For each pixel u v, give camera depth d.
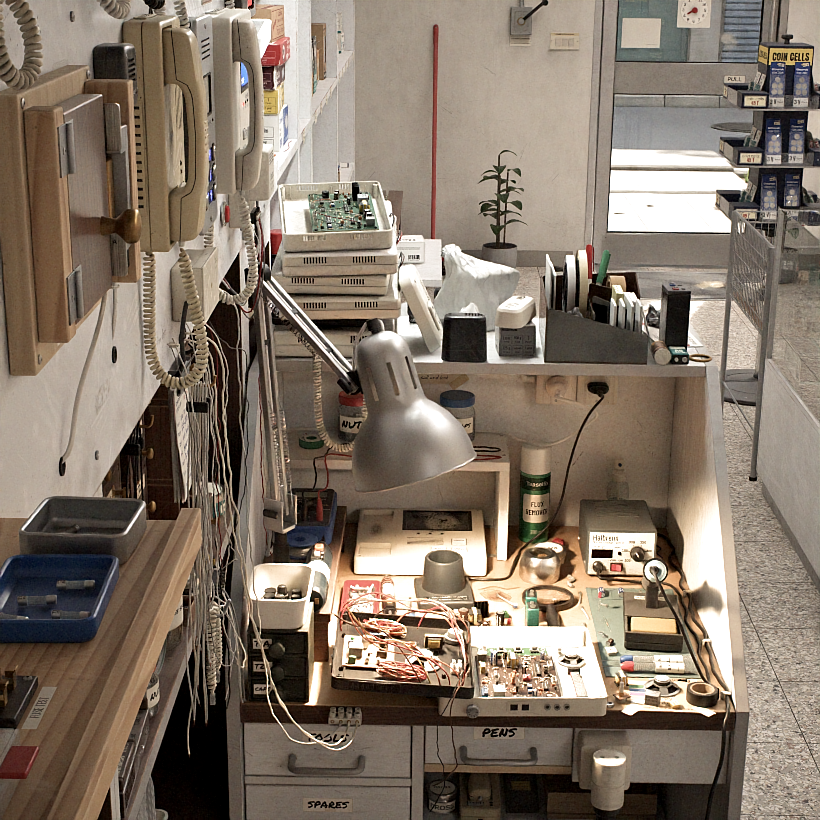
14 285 0.971
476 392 2.605
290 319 2.123
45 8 1.069
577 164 8.136
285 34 3.021
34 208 0.964
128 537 0.862
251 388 2.246
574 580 2.447
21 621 0.762
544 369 2.318
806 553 4.353
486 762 2.061
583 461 2.640
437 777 2.750
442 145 8.117
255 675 2.056
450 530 2.566
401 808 2.130
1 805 0.629
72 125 0.972
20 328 0.979
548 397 2.562
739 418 5.793
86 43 1.196
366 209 2.335
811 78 5.698
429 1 7.891
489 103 8.046
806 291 5.221
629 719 2.057
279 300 2.128
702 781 2.109
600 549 2.447
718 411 2.274
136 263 1.154
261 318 2.157
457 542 2.511
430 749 2.101
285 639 2.035
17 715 0.689
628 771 2.060
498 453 2.510
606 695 2.033
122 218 1.075
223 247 2.001
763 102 5.623
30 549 0.857
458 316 2.306
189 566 0.886
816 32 7.907
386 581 2.398
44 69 1.068
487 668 2.139
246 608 2.127
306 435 2.548
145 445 1.924
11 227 0.959
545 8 7.892
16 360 0.986
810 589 4.309
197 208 1.389
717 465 2.230
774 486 4.767
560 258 8.282
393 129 8.096
